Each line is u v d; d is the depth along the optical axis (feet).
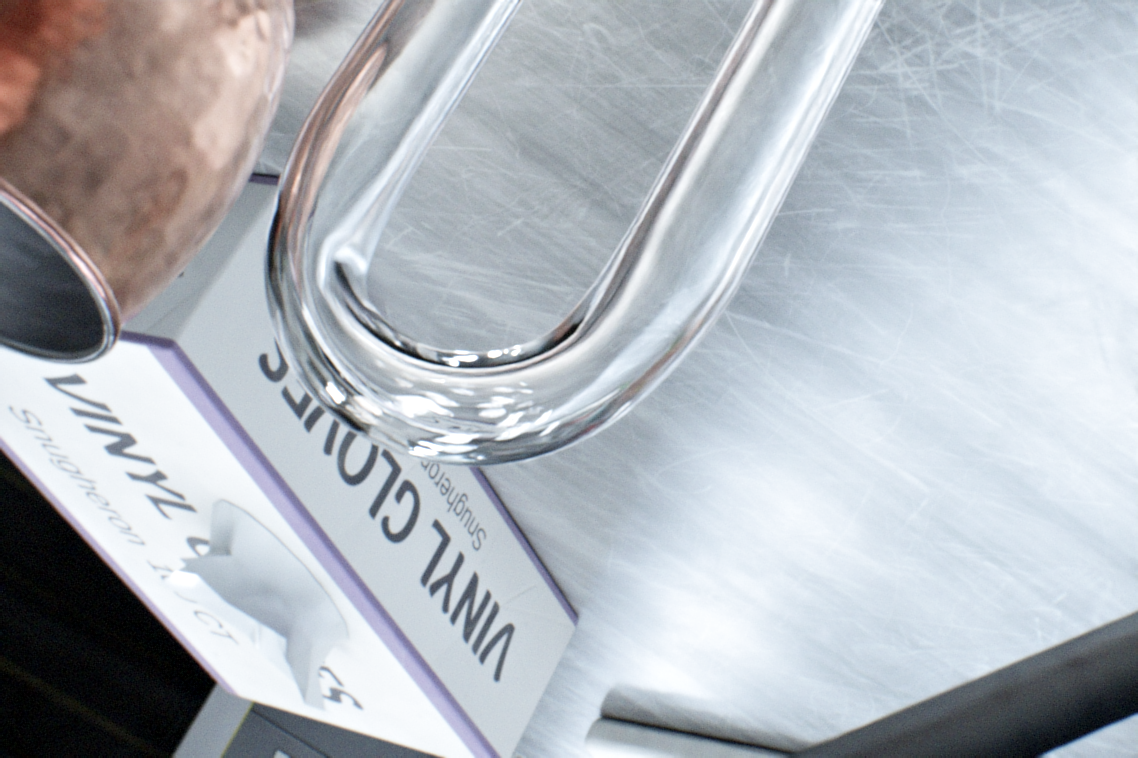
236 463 1.936
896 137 1.491
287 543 2.044
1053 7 1.322
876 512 1.936
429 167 1.792
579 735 2.753
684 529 2.136
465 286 1.930
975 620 2.022
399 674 2.209
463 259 1.892
